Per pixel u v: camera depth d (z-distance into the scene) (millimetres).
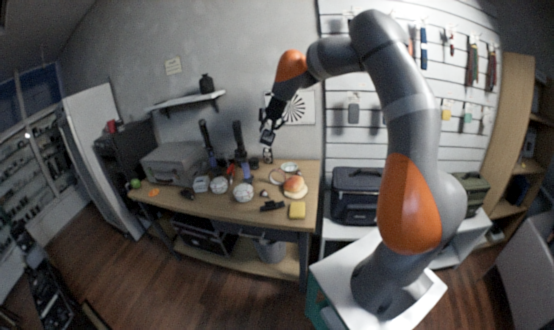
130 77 1181
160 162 973
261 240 1275
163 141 1406
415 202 247
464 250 768
